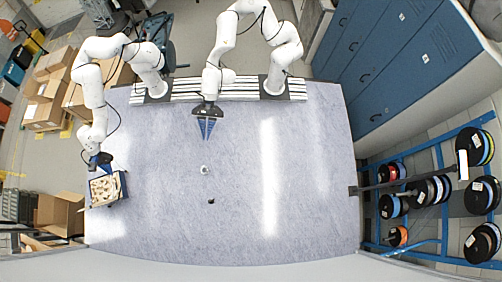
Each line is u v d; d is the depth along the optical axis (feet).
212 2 8.688
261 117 3.701
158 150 3.505
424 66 2.019
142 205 3.243
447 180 2.582
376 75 3.350
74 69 1.694
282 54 2.702
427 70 1.974
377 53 3.180
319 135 3.639
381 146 4.795
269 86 3.542
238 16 2.413
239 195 3.337
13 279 0.836
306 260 3.059
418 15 1.818
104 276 1.876
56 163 6.328
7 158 6.249
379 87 3.306
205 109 2.535
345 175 3.452
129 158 3.453
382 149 5.085
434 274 1.262
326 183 3.410
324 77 6.080
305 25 6.584
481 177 1.629
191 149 3.521
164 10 8.556
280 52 2.703
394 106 2.910
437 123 2.984
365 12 3.226
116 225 3.122
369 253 2.685
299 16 7.524
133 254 3.002
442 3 1.263
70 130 6.722
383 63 3.052
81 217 4.647
